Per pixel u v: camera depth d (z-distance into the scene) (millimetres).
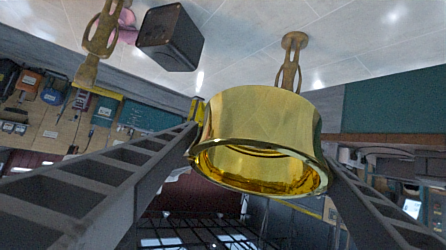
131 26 521
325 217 4357
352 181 74
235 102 84
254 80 685
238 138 67
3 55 4117
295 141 68
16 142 4733
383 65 448
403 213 60
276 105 79
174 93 4061
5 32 2828
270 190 108
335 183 78
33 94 4938
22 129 4671
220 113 84
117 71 3458
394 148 827
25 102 4850
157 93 4384
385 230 51
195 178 15100
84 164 53
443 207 2953
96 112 5209
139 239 10050
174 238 11112
